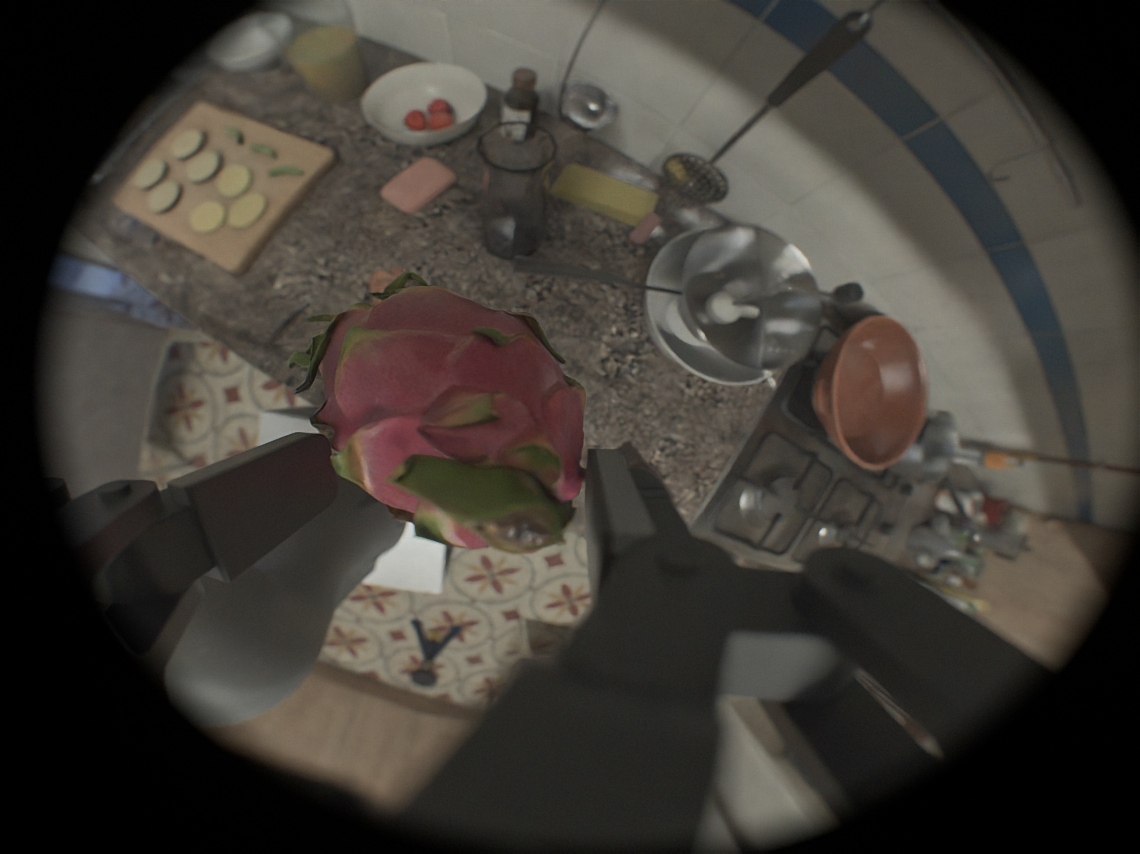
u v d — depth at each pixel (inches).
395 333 2.76
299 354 3.96
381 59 14.01
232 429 40.08
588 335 17.99
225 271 12.81
